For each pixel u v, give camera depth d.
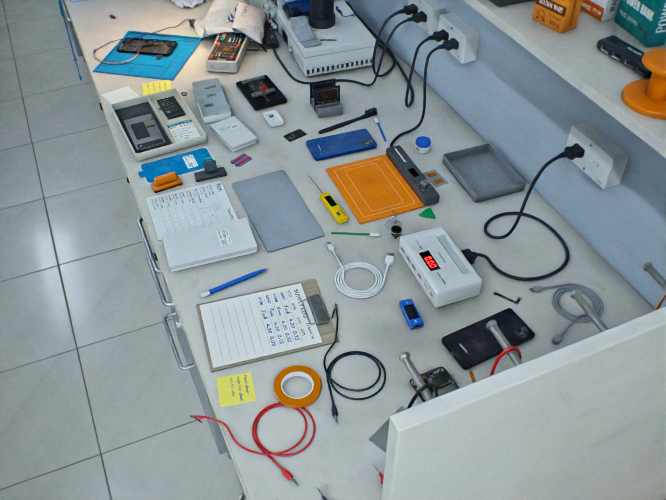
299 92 1.849
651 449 0.841
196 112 1.783
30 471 1.915
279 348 1.239
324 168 1.616
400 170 1.588
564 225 1.476
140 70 1.930
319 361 1.224
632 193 1.283
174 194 1.548
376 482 1.061
